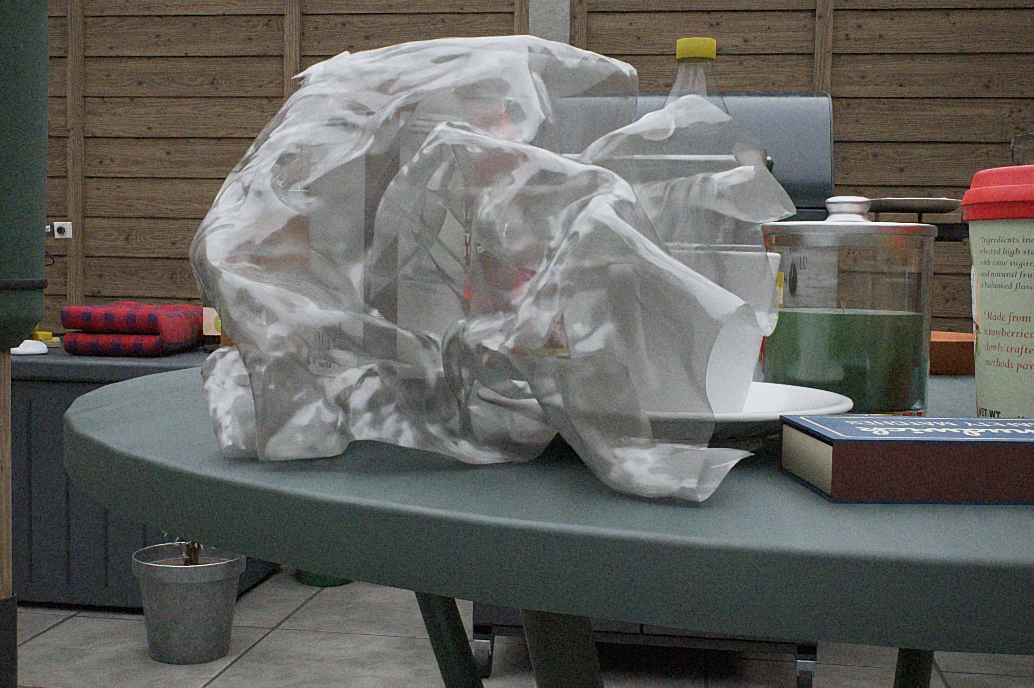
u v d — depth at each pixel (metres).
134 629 2.771
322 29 3.352
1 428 1.732
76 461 0.542
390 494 0.405
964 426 0.442
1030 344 0.518
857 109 3.166
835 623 0.342
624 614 0.358
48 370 2.851
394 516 0.389
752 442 0.511
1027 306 0.517
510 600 0.370
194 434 0.531
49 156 3.487
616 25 3.241
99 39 3.444
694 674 2.539
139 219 3.458
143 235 3.459
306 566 0.408
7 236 1.677
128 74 3.439
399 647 2.679
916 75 3.141
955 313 3.158
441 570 0.381
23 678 2.439
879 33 3.149
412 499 0.397
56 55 3.460
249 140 3.401
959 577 0.334
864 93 3.158
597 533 0.360
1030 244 0.513
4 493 1.740
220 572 2.525
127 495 0.484
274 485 0.419
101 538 2.873
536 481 0.434
